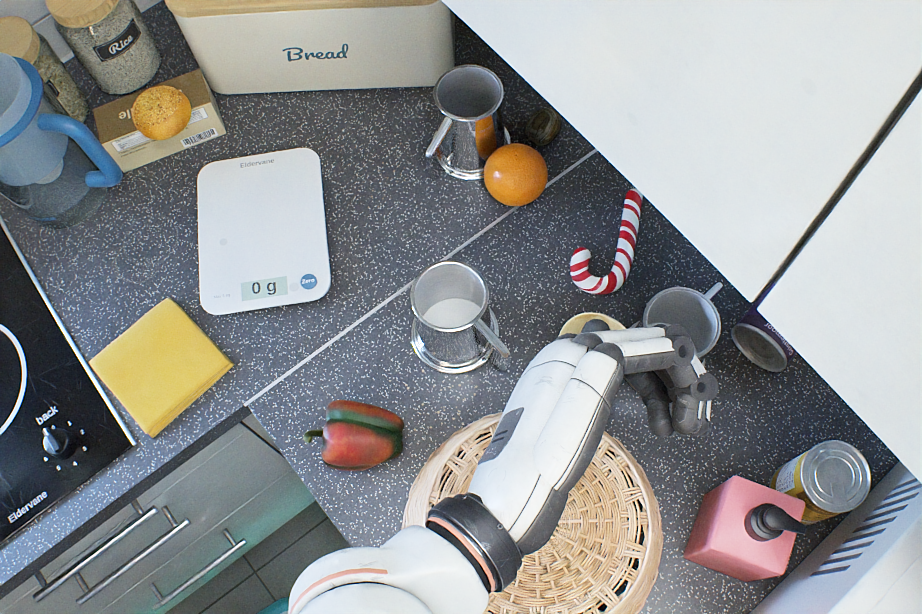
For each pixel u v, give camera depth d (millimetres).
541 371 546
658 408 612
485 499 498
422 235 1046
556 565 783
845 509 805
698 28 345
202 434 957
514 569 488
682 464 933
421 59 1065
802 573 821
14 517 916
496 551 478
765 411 953
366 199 1067
